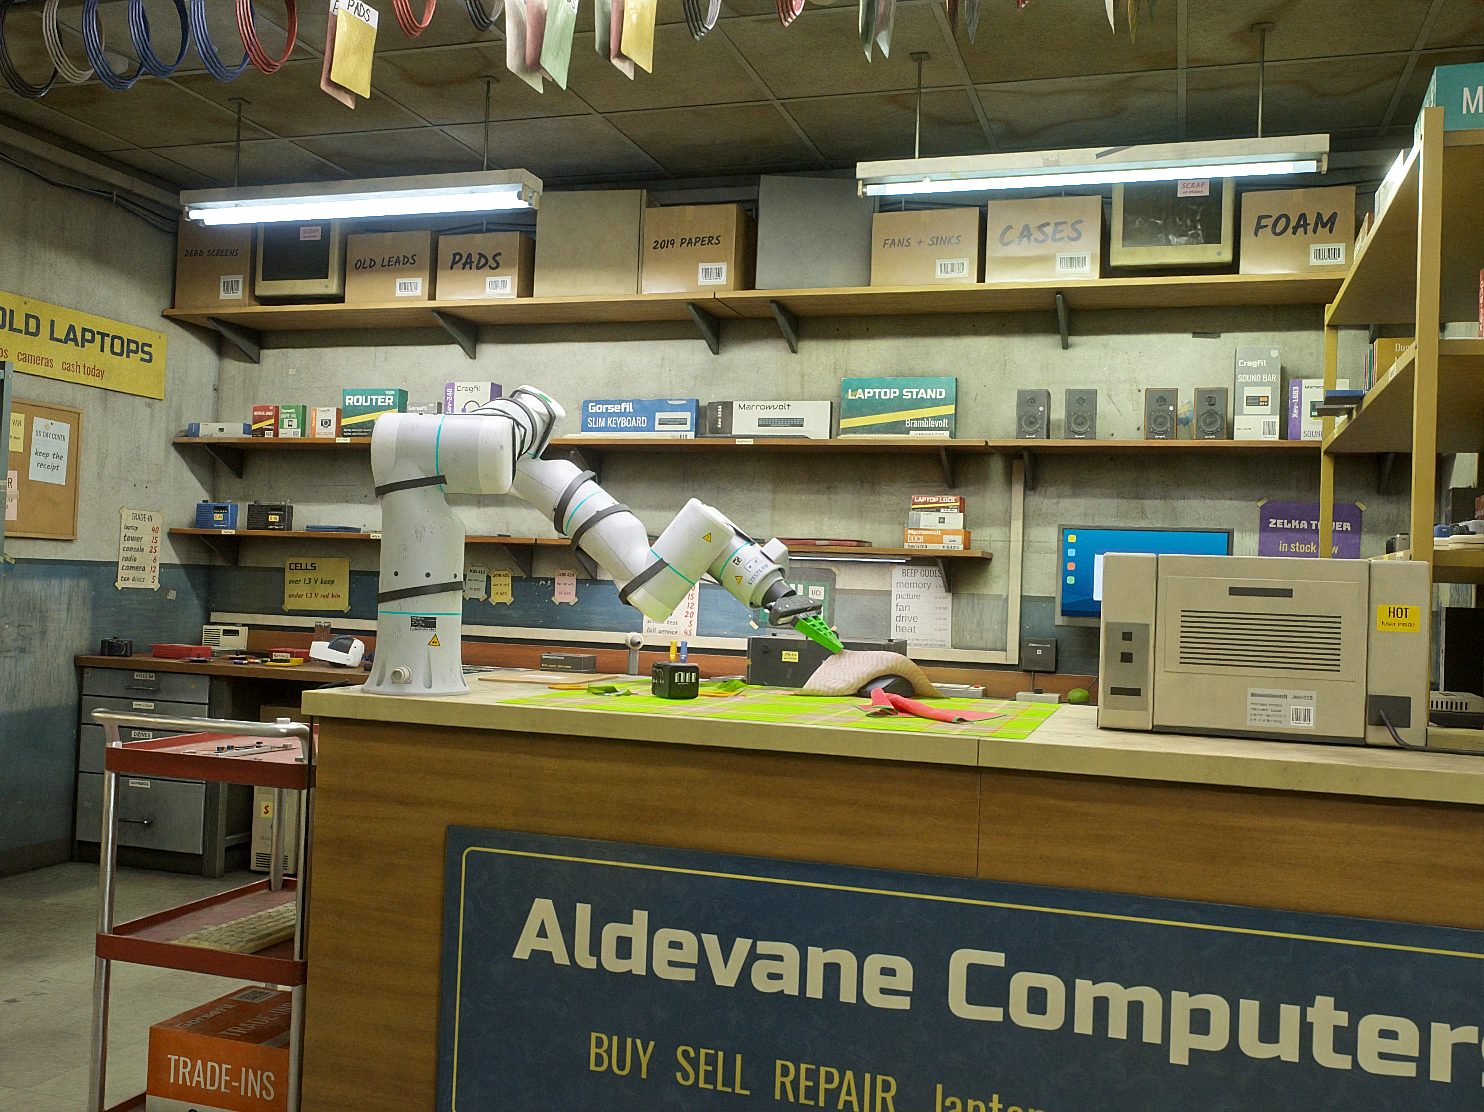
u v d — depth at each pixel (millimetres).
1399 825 1566
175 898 4416
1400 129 4203
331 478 5412
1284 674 1775
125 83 3008
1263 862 1609
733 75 3962
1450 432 3094
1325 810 1591
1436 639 4177
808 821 1781
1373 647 1745
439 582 2007
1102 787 1669
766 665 4219
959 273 4325
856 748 1734
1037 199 4261
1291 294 4188
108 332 4999
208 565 5565
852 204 4551
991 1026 1691
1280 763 1580
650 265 4655
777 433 4792
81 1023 3194
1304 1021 1582
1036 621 4548
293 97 4286
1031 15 3476
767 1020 1780
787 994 1773
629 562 2316
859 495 4749
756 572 2337
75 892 4446
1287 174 4355
